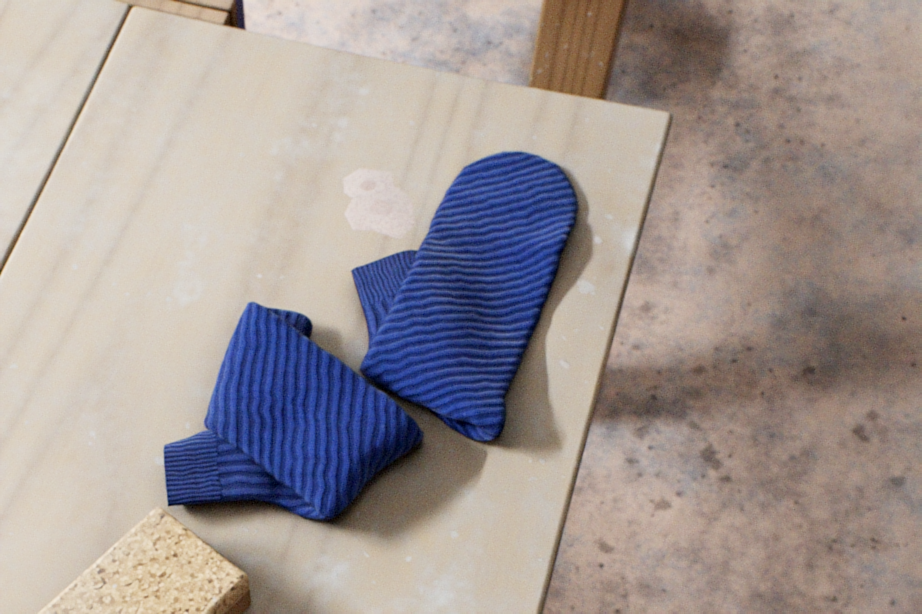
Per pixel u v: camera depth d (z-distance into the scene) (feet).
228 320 2.528
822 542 5.458
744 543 5.462
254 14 6.897
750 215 6.243
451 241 2.566
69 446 2.403
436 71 2.810
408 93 2.784
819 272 6.083
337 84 2.798
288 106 2.773
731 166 6.379
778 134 6.458
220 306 2.543
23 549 2.307
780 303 6.011
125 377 2.471
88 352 2.498
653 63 6.688
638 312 6.008
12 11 2.901
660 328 5.965
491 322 2.480
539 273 2.543
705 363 5.873
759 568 5.408
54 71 2.823
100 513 2.338
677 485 5.593
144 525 2.214
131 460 2.387
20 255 2.604
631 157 2.692
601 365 2.467
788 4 6.834
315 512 2.305
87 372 2.477
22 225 2.643
